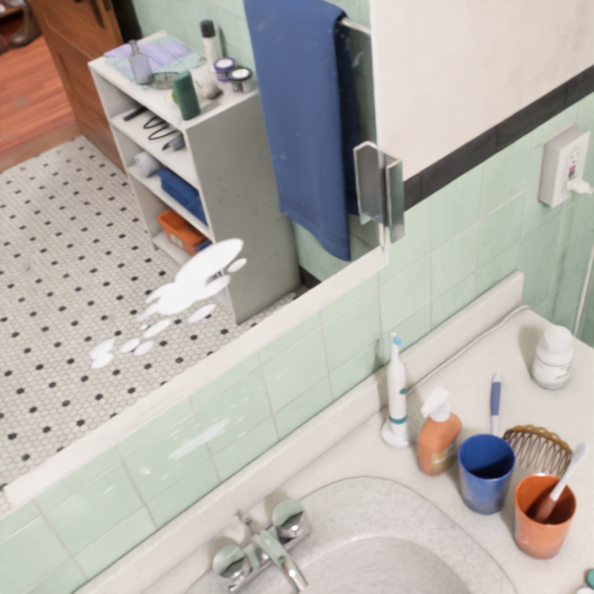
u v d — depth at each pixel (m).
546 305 1.515
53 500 0.905
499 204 1.204
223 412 1.026
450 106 1.005
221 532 1.133
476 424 1.212
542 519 1.019
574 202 1.362
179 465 1.022
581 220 1.417
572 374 1.259
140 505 1.016
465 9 0.928
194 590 1.060
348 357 1.154
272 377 1.056
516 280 1.325
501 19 0.981
